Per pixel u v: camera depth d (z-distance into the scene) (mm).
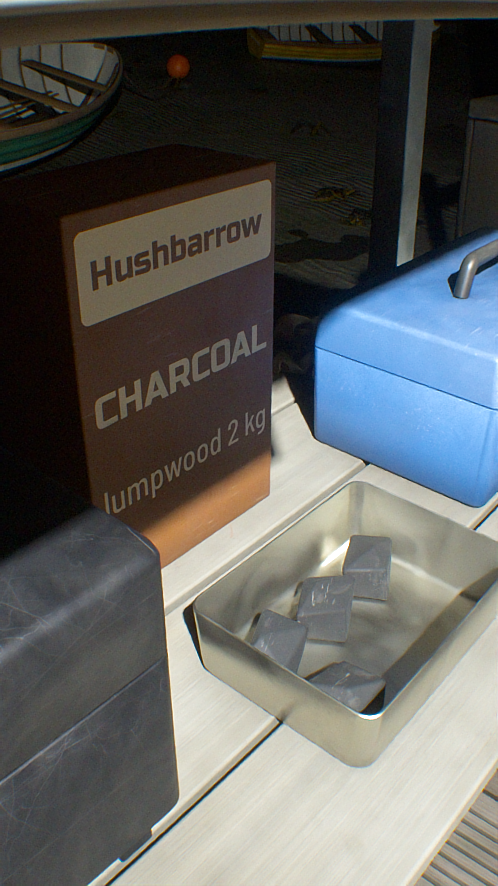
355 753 464
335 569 641
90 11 93
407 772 475
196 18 106
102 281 495
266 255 612
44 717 309
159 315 544
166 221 519
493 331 684
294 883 413
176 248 535
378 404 738
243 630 579
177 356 572
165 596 616
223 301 591
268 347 654
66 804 340
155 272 527
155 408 572
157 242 519
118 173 548
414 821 445
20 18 86
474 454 687
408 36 990
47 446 567
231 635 499
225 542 674
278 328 947
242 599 570
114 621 324
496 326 694
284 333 949
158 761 388
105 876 419
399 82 1024
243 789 466
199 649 568
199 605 531
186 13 104
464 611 596
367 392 741
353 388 751
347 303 738
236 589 560
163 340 555
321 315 747
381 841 435
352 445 782
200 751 491
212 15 108
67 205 477
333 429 791
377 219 1132
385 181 1099
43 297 497
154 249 520
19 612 300
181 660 559
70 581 316
